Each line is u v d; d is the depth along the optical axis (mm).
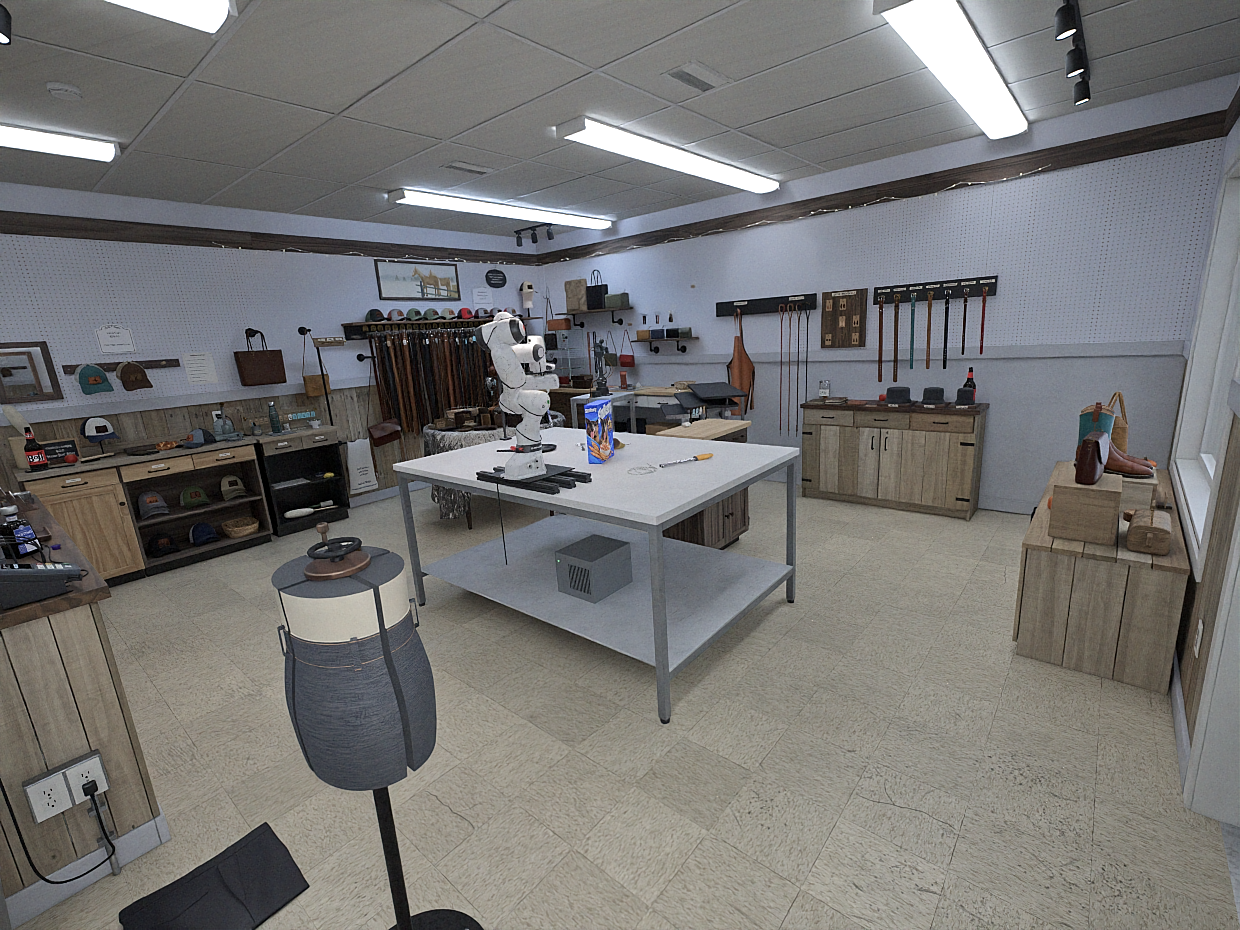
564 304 7033
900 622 2962
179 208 4458
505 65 2530
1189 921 1495
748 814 1871
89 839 1783
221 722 2520
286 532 4990
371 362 5708
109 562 4027
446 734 2340
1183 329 3619
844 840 1761
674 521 2198
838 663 2646
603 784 2030
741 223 5302
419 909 1635
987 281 4173
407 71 2528
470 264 6447
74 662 1708
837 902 1580
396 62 2451
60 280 4016
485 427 4592
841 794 1927
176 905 1669
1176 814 1795
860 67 2799
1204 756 1753
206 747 2368
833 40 2506
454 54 2408
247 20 2090
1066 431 4100
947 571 3503
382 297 5702
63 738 1710
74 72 2407
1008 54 2784
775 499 5109
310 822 1958
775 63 2686
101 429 4073
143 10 1889
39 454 3833
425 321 5830
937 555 3739
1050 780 1940
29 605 1621
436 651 2967
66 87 2496
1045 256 3966
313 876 1760
